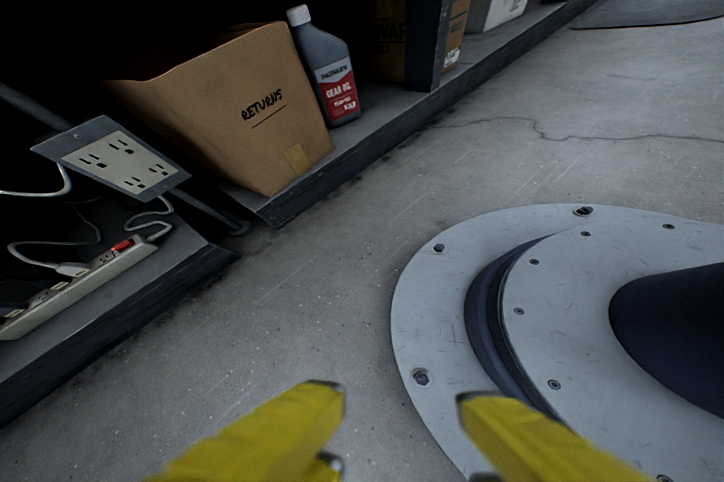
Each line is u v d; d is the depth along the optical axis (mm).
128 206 522
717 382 119
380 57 581
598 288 190
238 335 373
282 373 325
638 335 153
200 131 280
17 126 509
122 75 357
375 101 570
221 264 449
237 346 363
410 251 398
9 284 442
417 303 300
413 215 443
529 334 181
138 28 530
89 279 362
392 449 254
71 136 236
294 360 332
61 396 376
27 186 579
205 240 396
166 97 239
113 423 334
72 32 477
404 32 494
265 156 366
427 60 475
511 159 476
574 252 211
